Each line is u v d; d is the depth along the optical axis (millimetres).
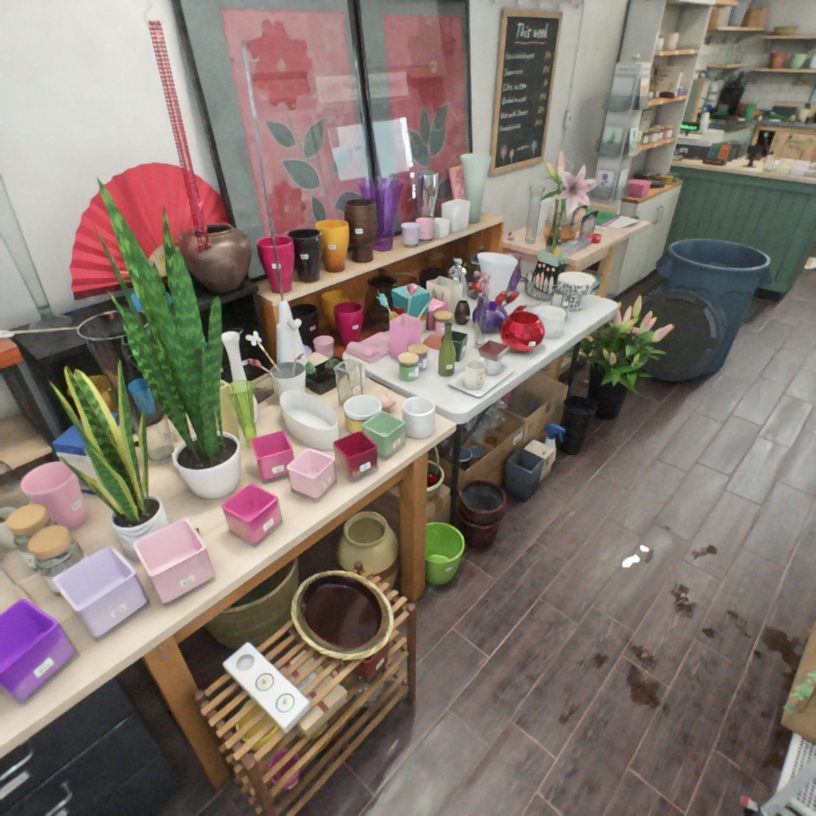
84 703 1087
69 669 1023
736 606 1983
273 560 1264
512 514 2368
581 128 3473
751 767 1546
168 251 1113
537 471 2368
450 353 1863
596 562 2151
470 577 2092
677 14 3779
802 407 3046
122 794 1284
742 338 3743
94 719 1124
